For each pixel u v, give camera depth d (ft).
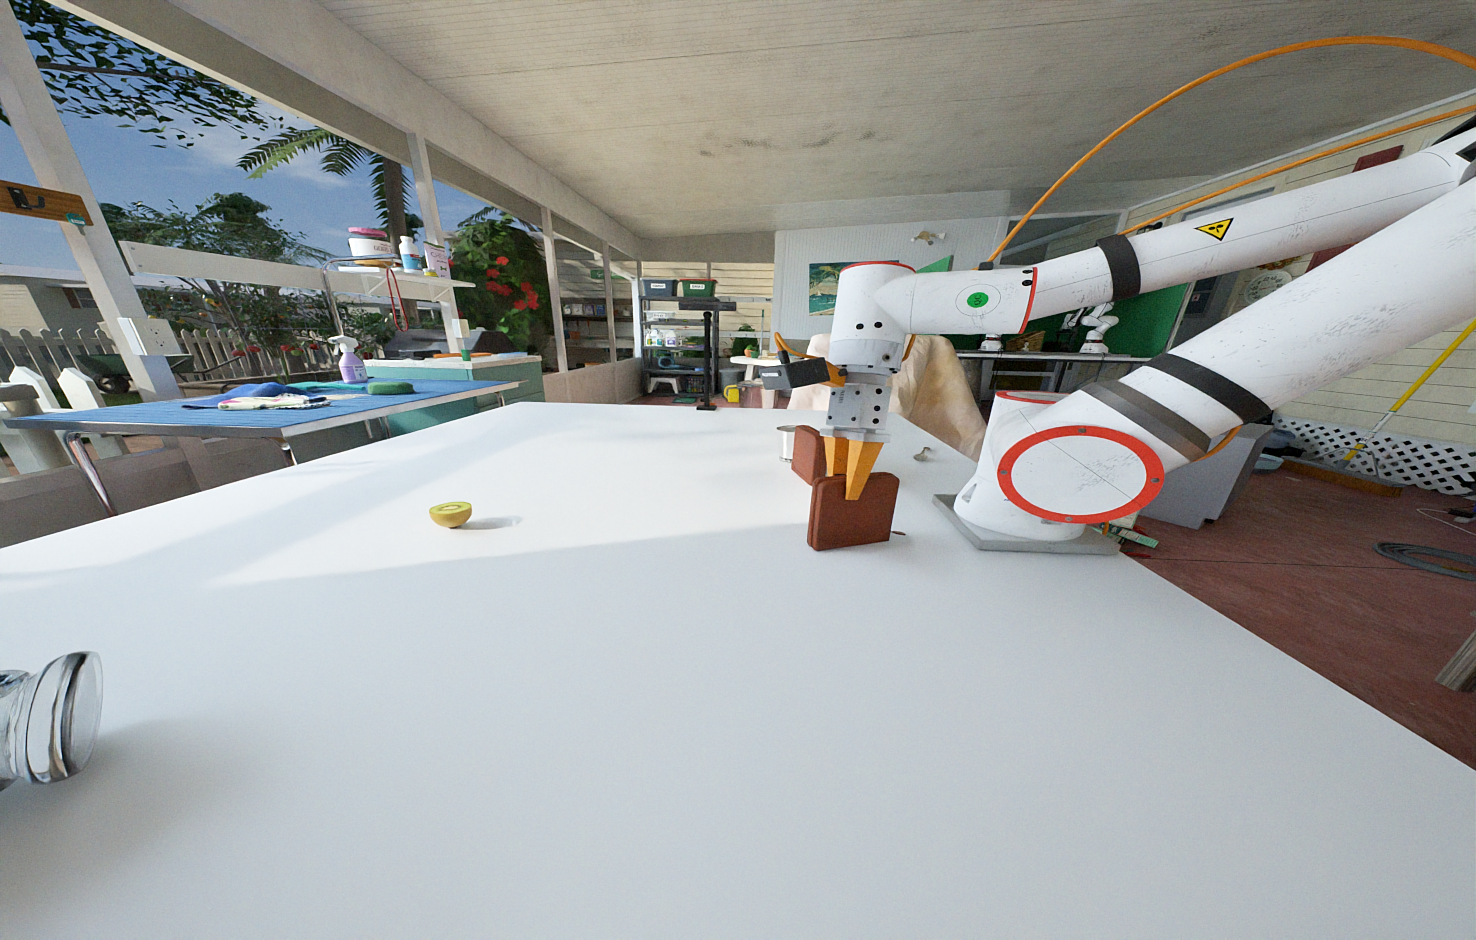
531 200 9.749
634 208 13.507
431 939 0.611
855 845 0.735
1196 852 0.737
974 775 0.857
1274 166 11.857
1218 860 0.726
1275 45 6.729
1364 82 7.984
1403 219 1.015
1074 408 1.310
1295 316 1.052
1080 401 1.310
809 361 1.455
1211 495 6.449
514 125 8.031
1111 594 1.479
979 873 0.701
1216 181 13.338
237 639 1.177
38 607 1.288
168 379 3.924
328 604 1.332
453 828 0.747
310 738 0.902
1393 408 8.690
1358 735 0.965
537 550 1.683
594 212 13.005
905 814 0.785
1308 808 0.811
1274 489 8.640
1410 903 0.676
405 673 1.076
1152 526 6.781
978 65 6.870
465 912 0.640
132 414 3.172
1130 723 0.982
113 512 3.346
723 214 14.652
